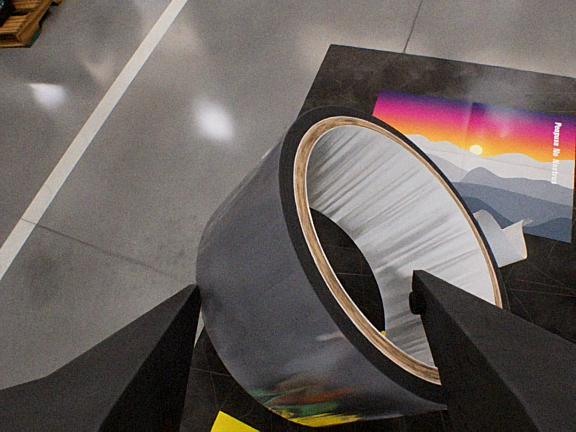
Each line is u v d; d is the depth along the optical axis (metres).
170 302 0.096
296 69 1.797
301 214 0.087
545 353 0.062
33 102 2.041
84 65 2.100
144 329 0.082
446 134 0.349
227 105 1.773
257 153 1.622
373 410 0.091
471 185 0.323
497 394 0.058
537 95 0.351
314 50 1.831
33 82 2.119
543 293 0.277
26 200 1.740
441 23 1.767
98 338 1.384
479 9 1.766
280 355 0.091
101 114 1.899
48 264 1.564
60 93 2.031
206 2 2.152
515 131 0.338
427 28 1.768
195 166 1.650
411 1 1.866
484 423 0.064
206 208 1.547
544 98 0.348
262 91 1.773
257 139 1.655
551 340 0.065
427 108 0.365
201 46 1.990
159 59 2.005
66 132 1.889
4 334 1.458
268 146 1.628
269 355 0.094
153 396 0.072
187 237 1.504
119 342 0.077
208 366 0.296
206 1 2.156
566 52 1.574
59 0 2.424
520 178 0.318
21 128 1.965
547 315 0.270
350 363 0.079
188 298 0.098
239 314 0.097
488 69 0.373
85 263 1.534
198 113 1.783
